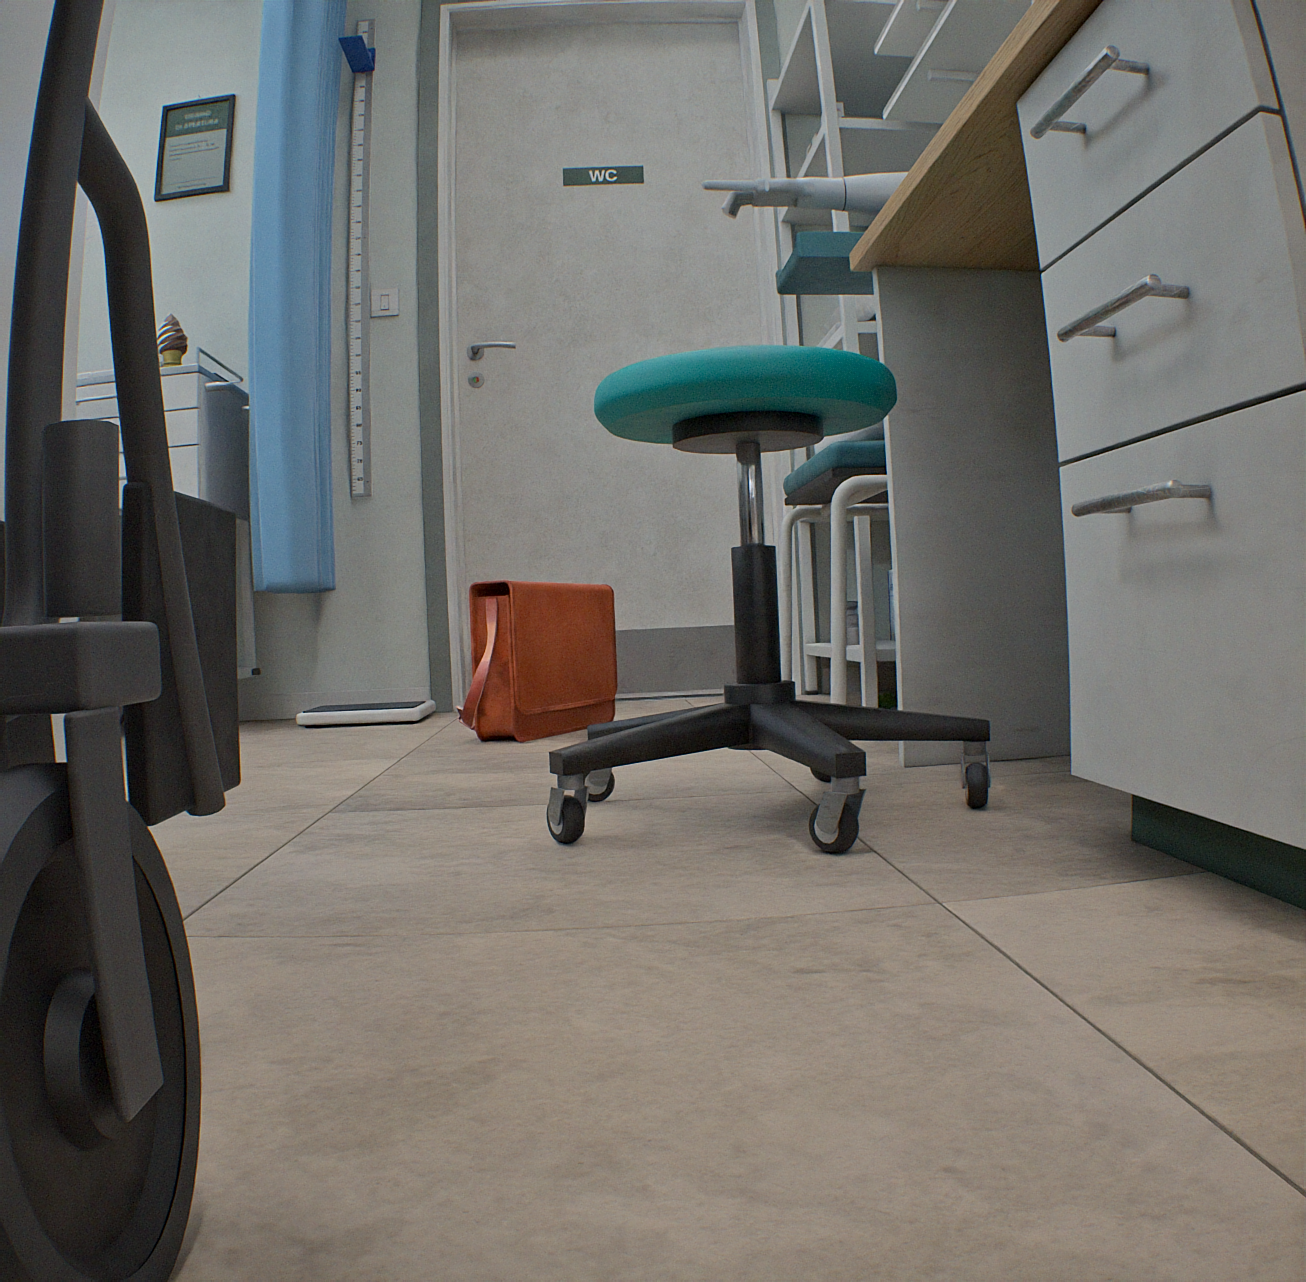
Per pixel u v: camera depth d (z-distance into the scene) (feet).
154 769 1.606
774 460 10.572
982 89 3.253
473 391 10.516
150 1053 1.075
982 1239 1.180
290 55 8.467
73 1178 0.954
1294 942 2.104
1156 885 2.722
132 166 9.894
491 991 2.256
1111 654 2.982
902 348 5.169
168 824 4.399
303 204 8.694
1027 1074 1.656
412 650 10.172
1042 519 5.222
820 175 8.888
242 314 10.004
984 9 6.013
